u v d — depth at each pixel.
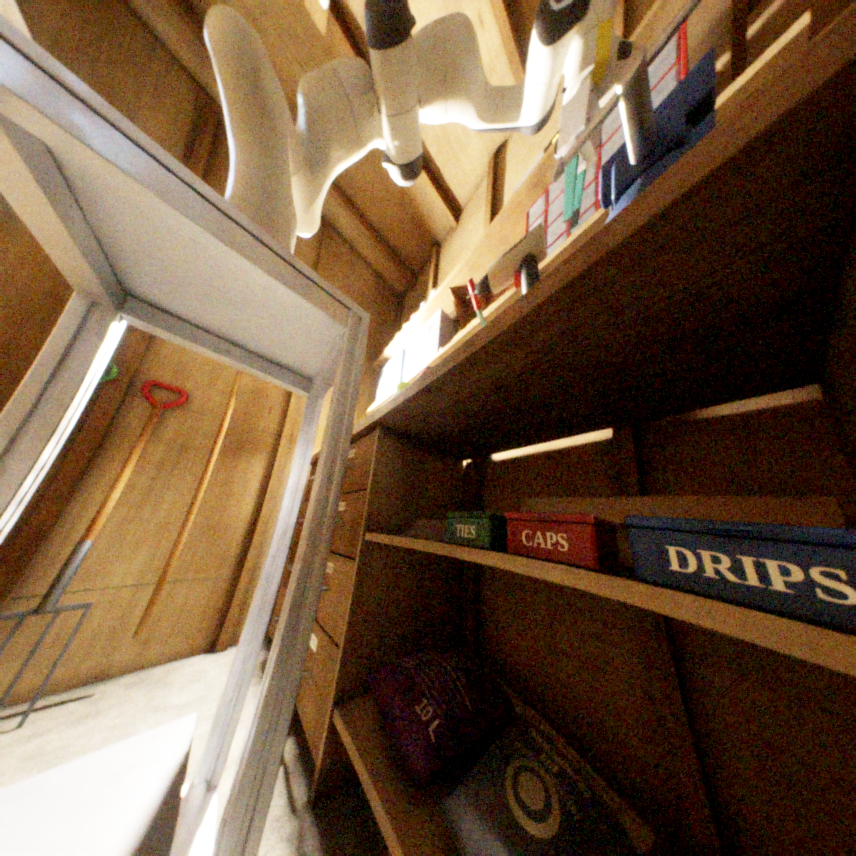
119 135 0.350
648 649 0.649
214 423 1.537
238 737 0.910
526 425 0.819
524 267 0.613
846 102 0.271
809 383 0.569
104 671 1.264
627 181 0.364
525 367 0.561
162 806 0.391
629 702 0.689
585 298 0.409
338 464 0.438
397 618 0.909
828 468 0.570
